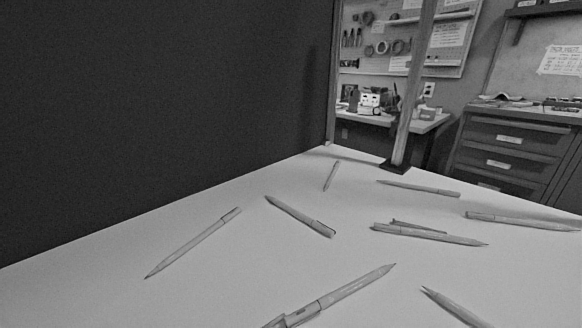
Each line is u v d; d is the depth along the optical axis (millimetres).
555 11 1210
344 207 401
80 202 315
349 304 240
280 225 355
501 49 1426
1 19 227
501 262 292
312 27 533
